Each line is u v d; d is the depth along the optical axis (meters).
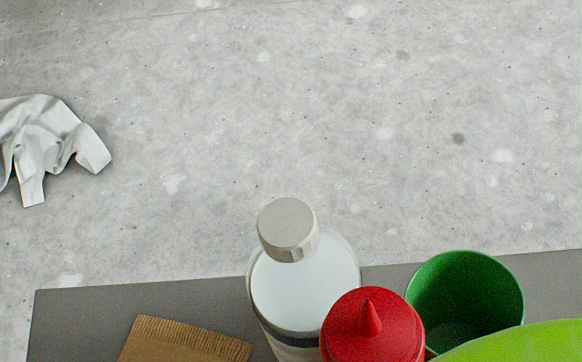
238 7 1.878
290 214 0.433
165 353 0.596
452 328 0.578
